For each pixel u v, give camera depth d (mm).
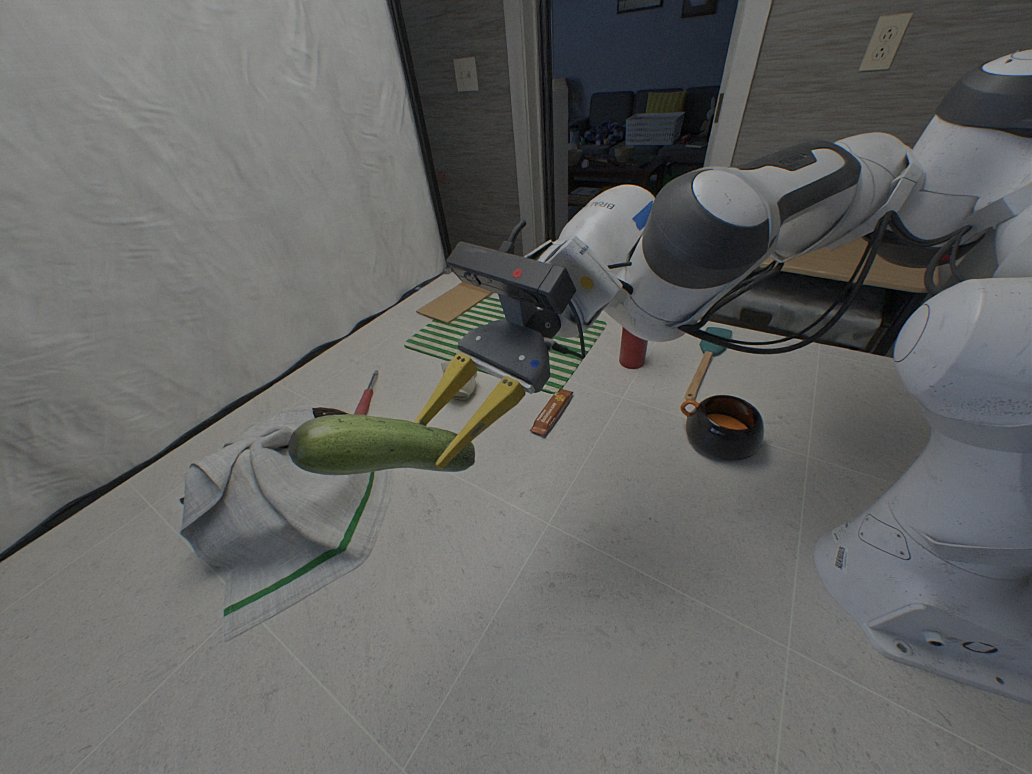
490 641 469
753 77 1227
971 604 371
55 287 593
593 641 459
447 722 416
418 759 397
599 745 392
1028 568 329
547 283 293
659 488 604
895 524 395
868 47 1069
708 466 626
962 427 297
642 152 3817
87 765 419
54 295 594
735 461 628
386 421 295
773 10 1123
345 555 559
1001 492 302
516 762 388
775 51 1169
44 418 623
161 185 653
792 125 1246
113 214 620
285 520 534
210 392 818
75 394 640
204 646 496
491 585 518
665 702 412
